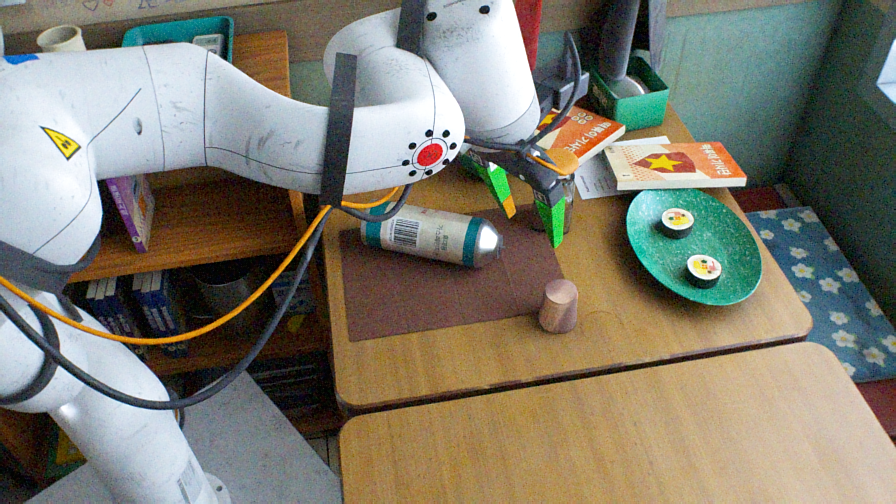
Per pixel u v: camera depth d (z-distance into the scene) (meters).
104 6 1.128
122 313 1.319
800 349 0.937
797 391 0.895
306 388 1.676
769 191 1.577
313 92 1.292
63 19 1.131
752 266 1.008
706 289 1.006
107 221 1.269
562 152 1.039
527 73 0.608
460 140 0.549
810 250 1.420
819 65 1.428
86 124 0.462
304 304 1.464
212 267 1.424
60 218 0.425
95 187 0.448
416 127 0.517
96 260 1.226
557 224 0.750
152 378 0.746
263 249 1.235
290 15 1.175
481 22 0.544
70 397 0.666
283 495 0.962
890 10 1.219
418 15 0.562
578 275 1.040
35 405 0.644
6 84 0.444
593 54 1.326
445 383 0.924
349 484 0.835
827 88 1.419
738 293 0.976
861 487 0.807
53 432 1.610
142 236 1.220
